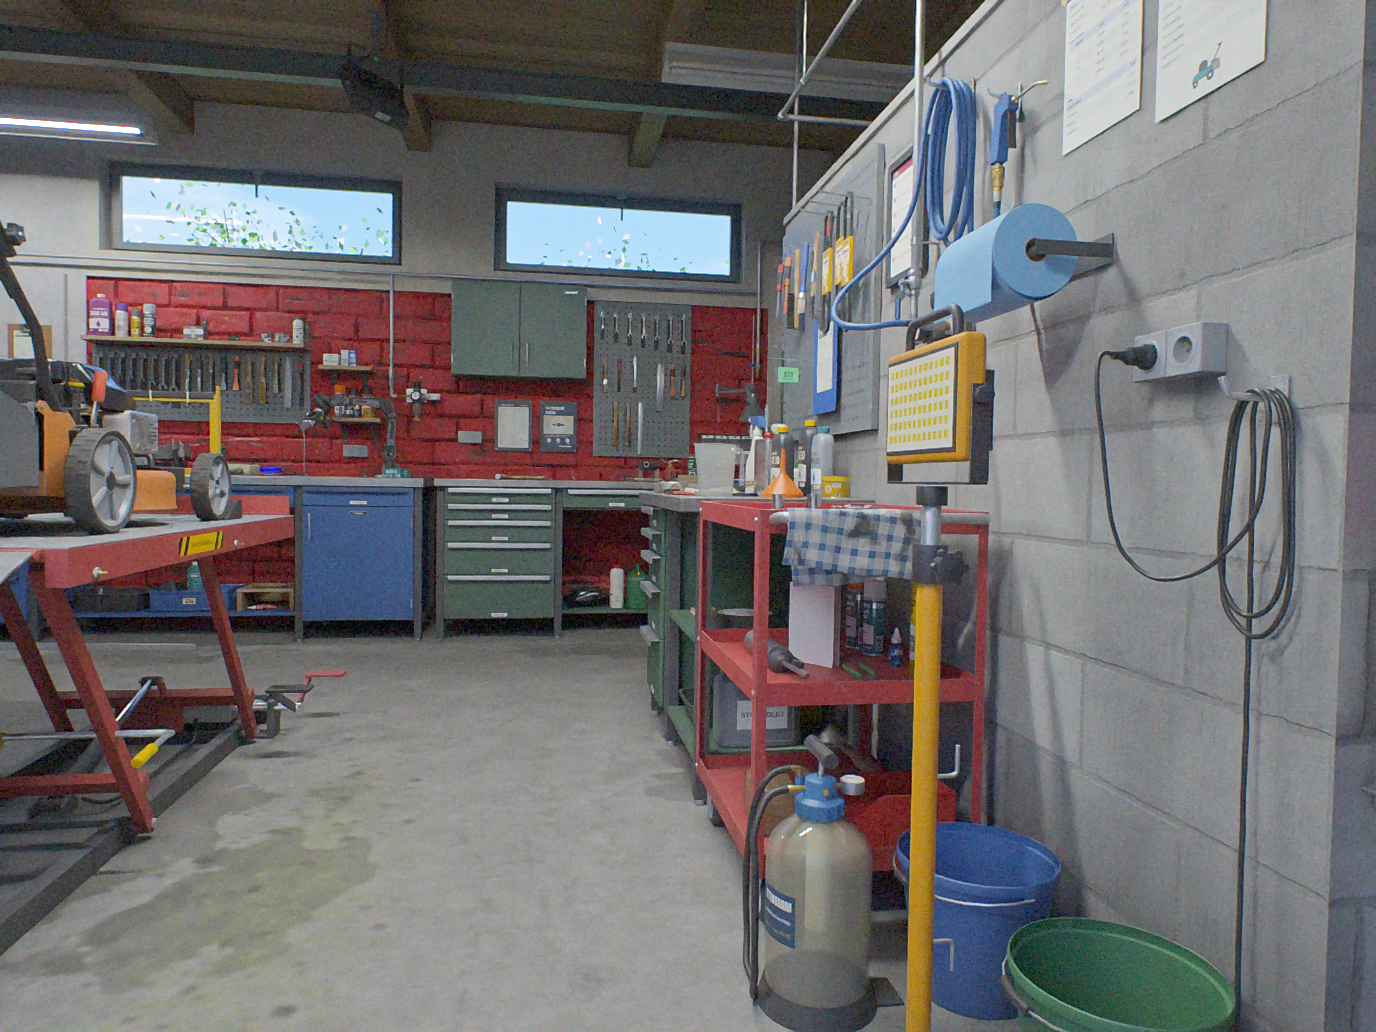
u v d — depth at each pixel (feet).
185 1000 4.941
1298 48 3.677
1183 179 4.325
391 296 17.503
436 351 17.909
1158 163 4.516
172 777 7.981
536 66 15.370
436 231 17.802
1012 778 5.841
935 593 3.693
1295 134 3.681
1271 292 3.796
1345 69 3.463
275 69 13.623
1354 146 3.411
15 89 16.491
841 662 6.920
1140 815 4.588
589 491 16.154
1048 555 5.440
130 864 6.649
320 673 10.545
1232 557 4.008
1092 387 5.019
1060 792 5.291
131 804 6.853
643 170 18.428
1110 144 4.889
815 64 9.571
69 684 12.269
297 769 8.862
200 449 17.250
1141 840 4.576
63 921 5.789
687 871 6.679
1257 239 3.876
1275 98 3.794
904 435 3.838
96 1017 4.774
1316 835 3.549
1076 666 5.146
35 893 5.743
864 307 8.393
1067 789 5.221
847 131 18.000
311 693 11.975
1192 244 4.260
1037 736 5.536
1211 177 4.142
